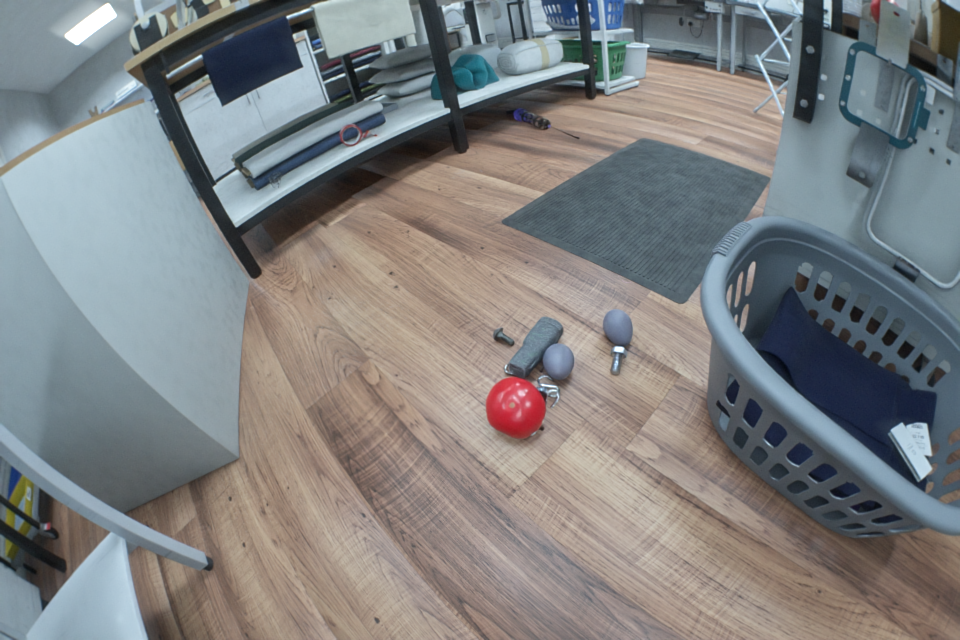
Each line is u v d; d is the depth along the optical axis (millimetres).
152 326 527
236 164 1324
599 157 1352
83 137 331
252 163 1129
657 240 941
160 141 679
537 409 599
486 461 616
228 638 397
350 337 877
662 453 570
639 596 424
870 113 337
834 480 323
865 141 353
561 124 1687
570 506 541
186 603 433
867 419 397
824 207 517
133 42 478
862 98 334
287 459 664
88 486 462
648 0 2586
